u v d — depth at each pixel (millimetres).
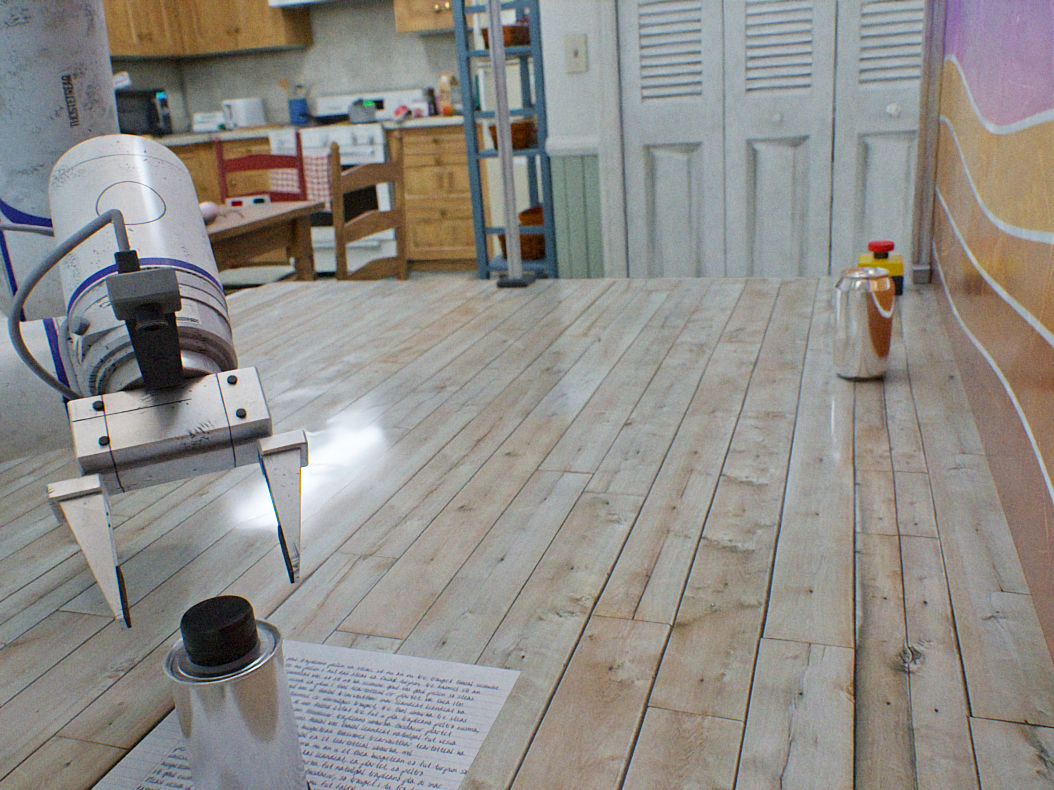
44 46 931
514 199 1728
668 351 1281
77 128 1011
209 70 6351
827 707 558
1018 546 704
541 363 1275
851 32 2672
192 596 744
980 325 941
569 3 2880
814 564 716
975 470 850
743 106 2830
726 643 627
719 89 2836
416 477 936
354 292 1827
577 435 1010
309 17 5996
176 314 577
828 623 640
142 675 646
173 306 532
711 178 2930
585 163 3029
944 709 549
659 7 2821
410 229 5612
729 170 2905
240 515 883
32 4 897
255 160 3597
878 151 2754
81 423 544
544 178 3129
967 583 674
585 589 707
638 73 2896
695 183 2960
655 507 830
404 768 536
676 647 628
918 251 1546
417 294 1764
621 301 1581
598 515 824
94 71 987
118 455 541
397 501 885
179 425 555
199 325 582
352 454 1009
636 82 2907
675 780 511
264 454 565
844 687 575
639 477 893
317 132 5516
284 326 1601
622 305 1553
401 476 941
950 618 635
